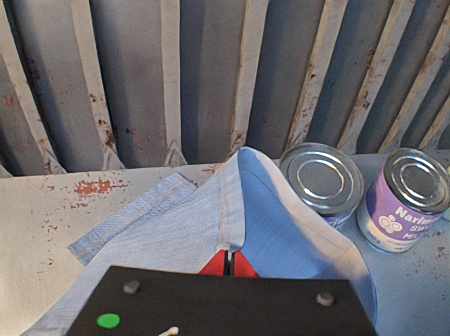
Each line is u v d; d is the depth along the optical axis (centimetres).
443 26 45.6
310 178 29.0
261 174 28.9
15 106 46.7
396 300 30.2
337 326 10.5
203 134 58.5
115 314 10.4
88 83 43.9
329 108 58.2
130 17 40.2
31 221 32.1
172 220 25.9
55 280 28.7
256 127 59.2
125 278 12.6
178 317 10.7
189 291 12.2
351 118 59.0
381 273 32.0
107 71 45.7
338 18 42.1
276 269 31.0
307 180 28.8
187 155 61.9
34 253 30.0
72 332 9.3
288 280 13.3
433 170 31.0
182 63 47.0
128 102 50.6
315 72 48.7
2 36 35.5
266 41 46.3
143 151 59.3
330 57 47.0
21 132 50.7
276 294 12.3
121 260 23.9
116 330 9.7
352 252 25.6
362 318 10.9
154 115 53.5
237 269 17.5
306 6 42.7
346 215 27.5
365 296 23.1
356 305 11.7
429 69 50.8
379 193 30.8
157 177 37.2
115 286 12.0
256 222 31.1
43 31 38.8
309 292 12.5
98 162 59.4
